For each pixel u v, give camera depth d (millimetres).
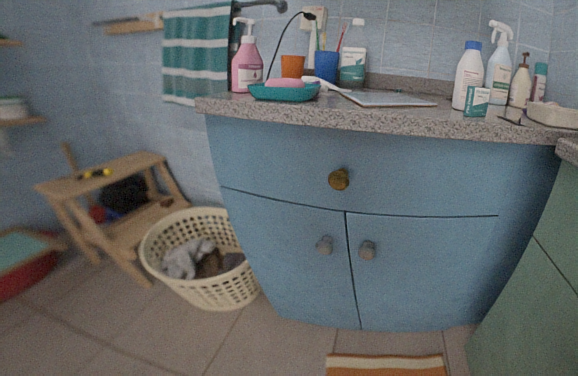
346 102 324
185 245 447
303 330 446
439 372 381
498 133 298
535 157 391
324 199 317
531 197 418
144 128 526
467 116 326
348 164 306
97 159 439
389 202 330
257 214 313
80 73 354
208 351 264
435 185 330
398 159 312
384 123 276
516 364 217
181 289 302
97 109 439
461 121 288
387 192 325
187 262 399
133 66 451
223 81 486
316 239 338
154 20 407
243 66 300
